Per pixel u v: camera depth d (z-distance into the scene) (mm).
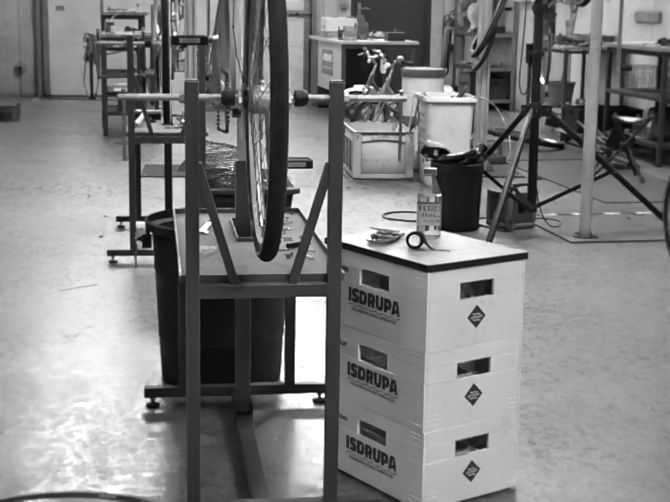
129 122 5673
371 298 3096
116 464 3312
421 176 8439
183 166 8755
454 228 6679
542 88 13361
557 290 5377
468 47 15620
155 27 5663
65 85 14903
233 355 3903
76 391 3912
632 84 10017
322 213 7193
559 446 3498
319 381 3846
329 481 2929
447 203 6661
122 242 6261
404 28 15673
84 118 12397
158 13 8739
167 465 3310
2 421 3630
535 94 6401
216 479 3219
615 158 9270
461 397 3033
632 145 9659
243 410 3554
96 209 7203
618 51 6452
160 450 3417
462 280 2974
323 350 4407
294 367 3804
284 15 2444
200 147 5732
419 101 8152
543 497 3138
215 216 2781
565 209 7465
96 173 8638
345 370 3218
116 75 10844
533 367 4245
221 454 3395
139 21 12389
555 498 3133
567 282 5533
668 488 3211
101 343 4451
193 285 2798
